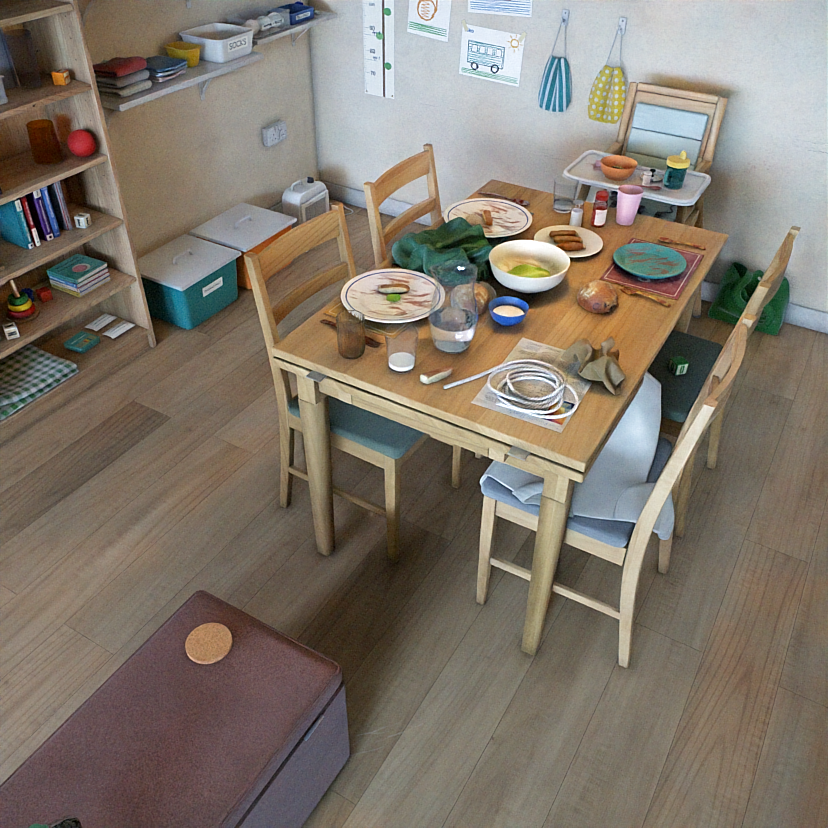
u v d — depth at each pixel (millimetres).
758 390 3051
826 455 2763
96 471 2654
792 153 3071
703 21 2983
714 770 1883
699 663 2109
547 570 1897
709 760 1902
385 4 3593
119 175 3168
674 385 2300
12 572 2317
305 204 3870
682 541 2444
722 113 2877
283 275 3697
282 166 4033
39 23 2549
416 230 4076
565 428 1687
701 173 2819
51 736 1515
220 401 2955
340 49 3837
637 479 1987
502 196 2577
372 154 4072
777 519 2522
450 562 2368
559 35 3278
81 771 1455
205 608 1744
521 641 2156
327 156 4226
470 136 3734
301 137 4089
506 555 2392
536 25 3304
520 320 1971
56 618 2194
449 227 2353
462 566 2356
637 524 1801
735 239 3362
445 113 3735
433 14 3504
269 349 2141
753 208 3256
